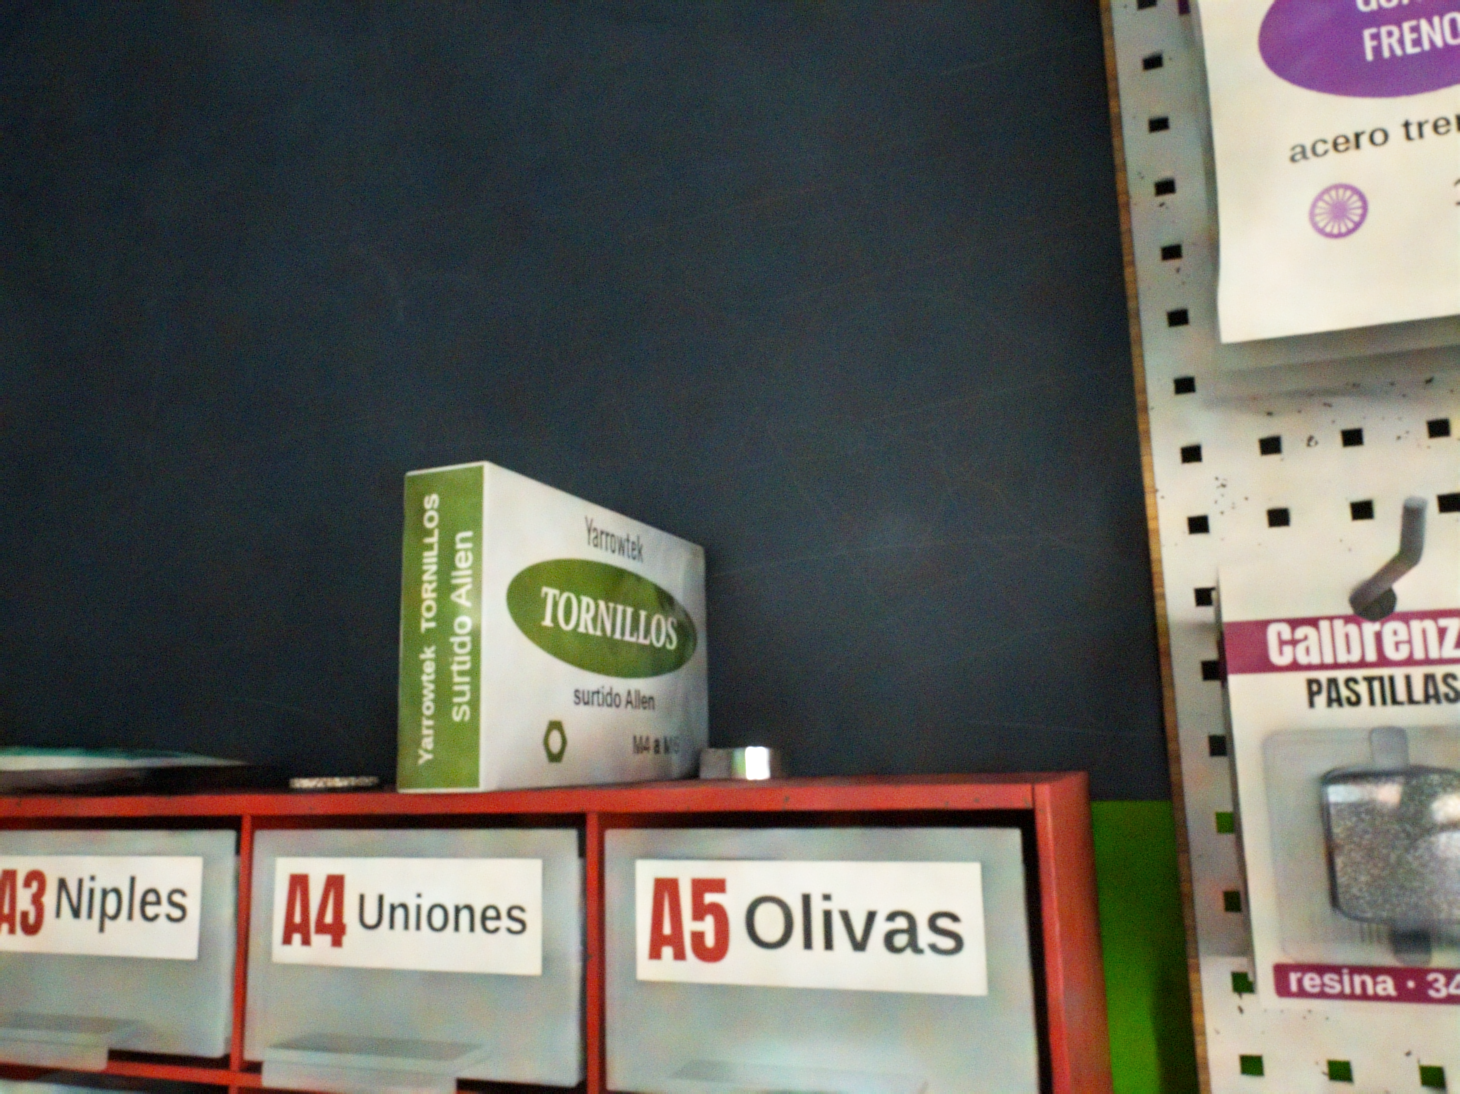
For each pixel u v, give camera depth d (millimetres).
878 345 478
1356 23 321
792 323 493
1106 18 439
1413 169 311
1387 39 318
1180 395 410
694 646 463
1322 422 392
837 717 459
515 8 573
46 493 634
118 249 645
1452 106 309
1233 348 349
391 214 580
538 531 360
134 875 363
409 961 324
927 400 467
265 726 557
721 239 512
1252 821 316
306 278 593
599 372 523
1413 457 381
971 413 460
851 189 494
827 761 458
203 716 571
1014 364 457
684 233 519
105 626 603
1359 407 389
